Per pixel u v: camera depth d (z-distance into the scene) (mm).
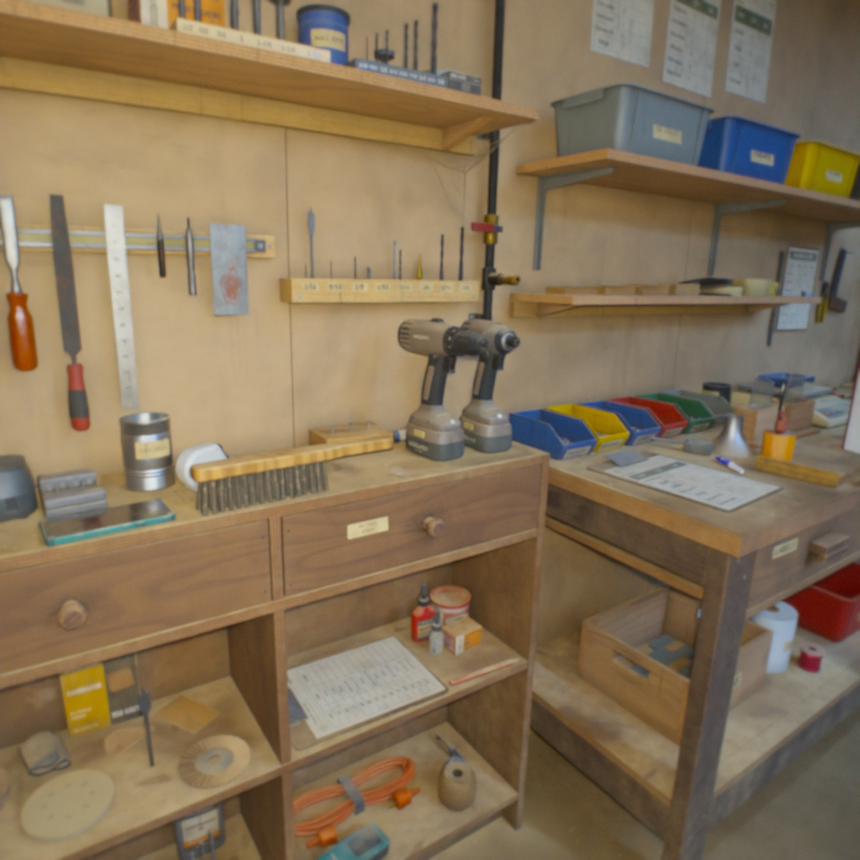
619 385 1740
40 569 752
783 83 1878
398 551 1057
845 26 2009
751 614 1133
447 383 1403
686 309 1807
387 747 1531
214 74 909
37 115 884
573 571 1804
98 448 1027
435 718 1604
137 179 974
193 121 1000
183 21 802
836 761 1647
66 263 913
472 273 1376
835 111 2080
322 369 1224
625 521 1217
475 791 1352
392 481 1031
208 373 1102
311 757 1048
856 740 1724
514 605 1335
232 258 1050
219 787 970
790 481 1265
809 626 1785
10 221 863
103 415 1020
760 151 1490
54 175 911
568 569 1789
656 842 1402
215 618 896
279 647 968
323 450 959
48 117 892
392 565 1057
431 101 1035
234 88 978
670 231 1723
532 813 1477
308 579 970
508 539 1202
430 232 1294
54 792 936
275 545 926
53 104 892
